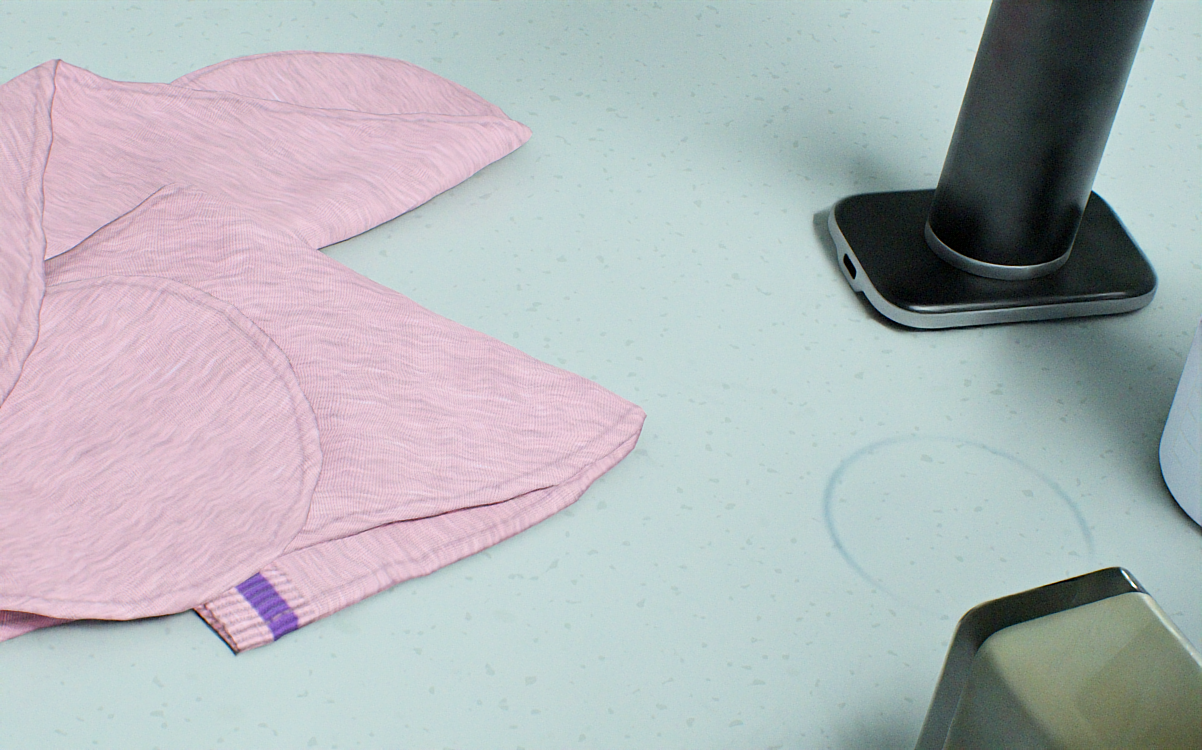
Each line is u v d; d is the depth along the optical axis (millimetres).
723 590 588
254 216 621
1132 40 636
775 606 587
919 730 568
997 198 655
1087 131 646
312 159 664
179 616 558
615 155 693
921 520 614
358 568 572
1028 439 640
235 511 571
